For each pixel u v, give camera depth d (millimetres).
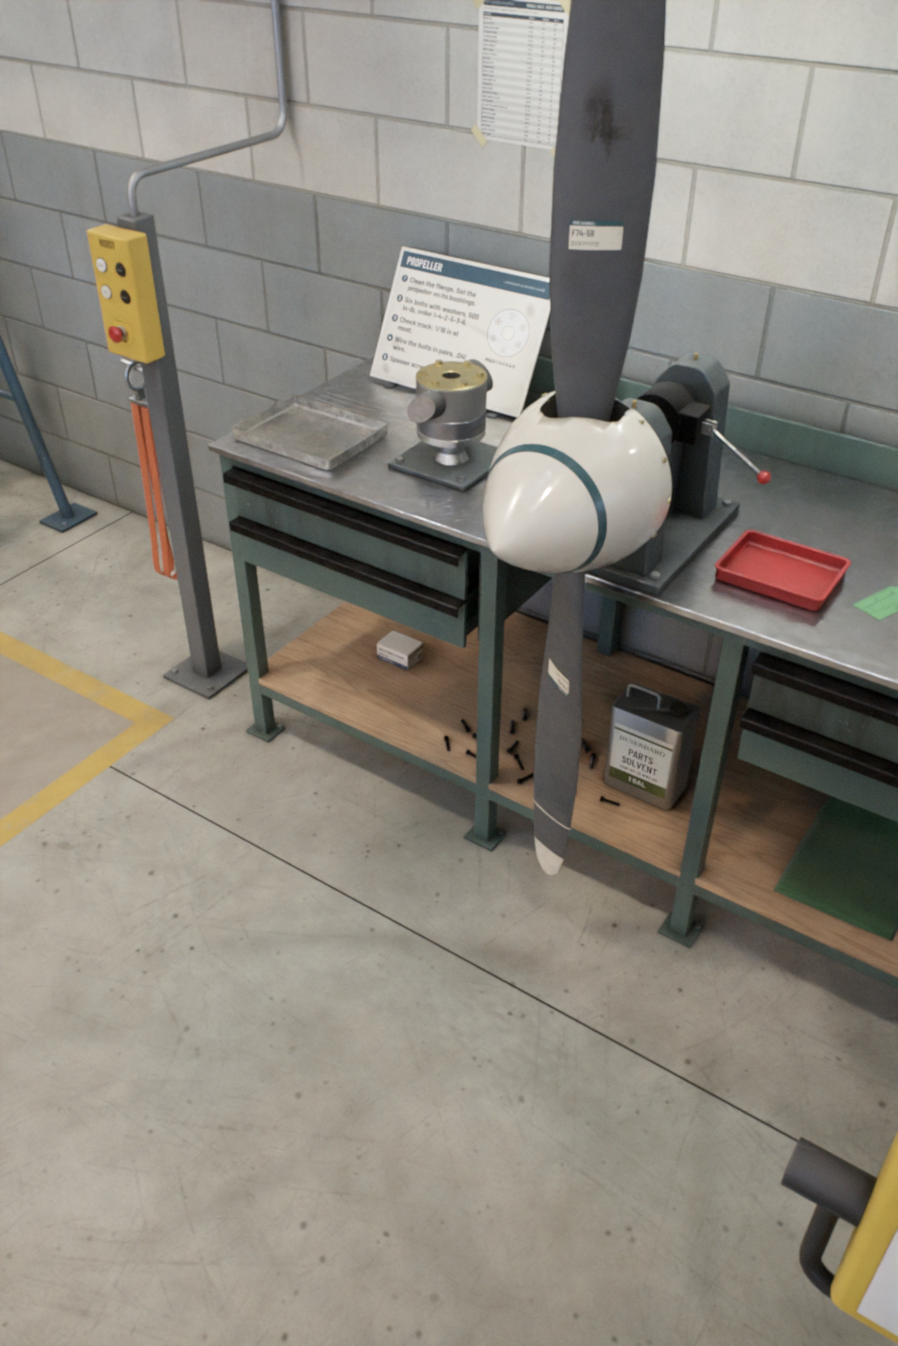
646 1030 2338
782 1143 2141
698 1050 2301
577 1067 2269
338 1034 2329
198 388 3501
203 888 2641
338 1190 2067
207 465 3667
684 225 2375
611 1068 2268
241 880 2661
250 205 3012
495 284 2647
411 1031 2335
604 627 2984
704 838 2328
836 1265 1963
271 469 2473
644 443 1757
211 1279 1942
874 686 1918
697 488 2217
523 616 3174
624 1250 1983
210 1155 2120
